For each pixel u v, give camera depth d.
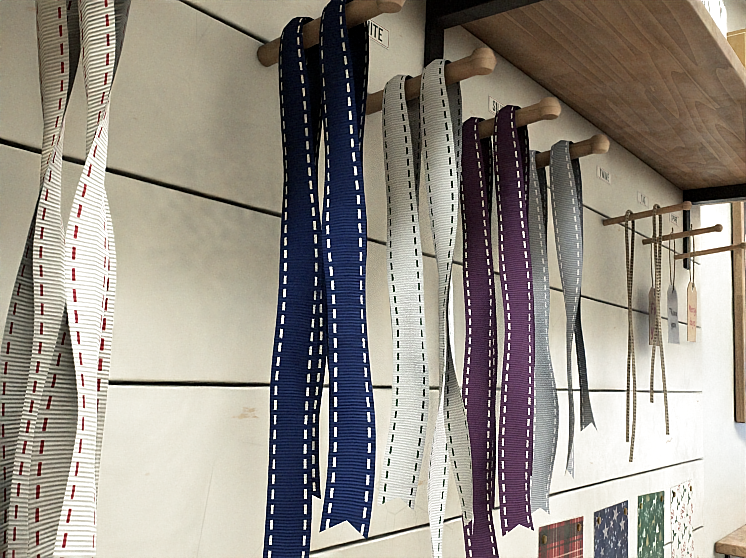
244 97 0.463
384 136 0.534
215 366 0.436
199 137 0.434
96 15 0.300
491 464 0.572
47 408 0.278
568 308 0.657
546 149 0.812
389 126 0.529
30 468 0.273
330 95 0.426
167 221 0.413
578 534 0.833
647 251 1.068
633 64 0.749
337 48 0.423
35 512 0.273
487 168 0.622
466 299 0.598
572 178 0.666
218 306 0.439
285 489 0.404
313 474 0.433
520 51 0.730
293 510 0.402
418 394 0.499
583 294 0.877
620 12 0.645
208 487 0.428
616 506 0.927
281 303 0.428
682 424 1.167
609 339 0.936
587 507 0.858
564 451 0.815
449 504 0.628
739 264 1.555
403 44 0.603
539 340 0.673
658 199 1.120
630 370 0.900
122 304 0.389
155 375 0.403
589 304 0.889
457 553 0.634
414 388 0.500
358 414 0.397
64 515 0.254
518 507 0.543
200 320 0.429
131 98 0.398
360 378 0.404
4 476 0.290
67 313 0.282
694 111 0.870
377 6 0.418
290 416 0.413
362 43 0.444
